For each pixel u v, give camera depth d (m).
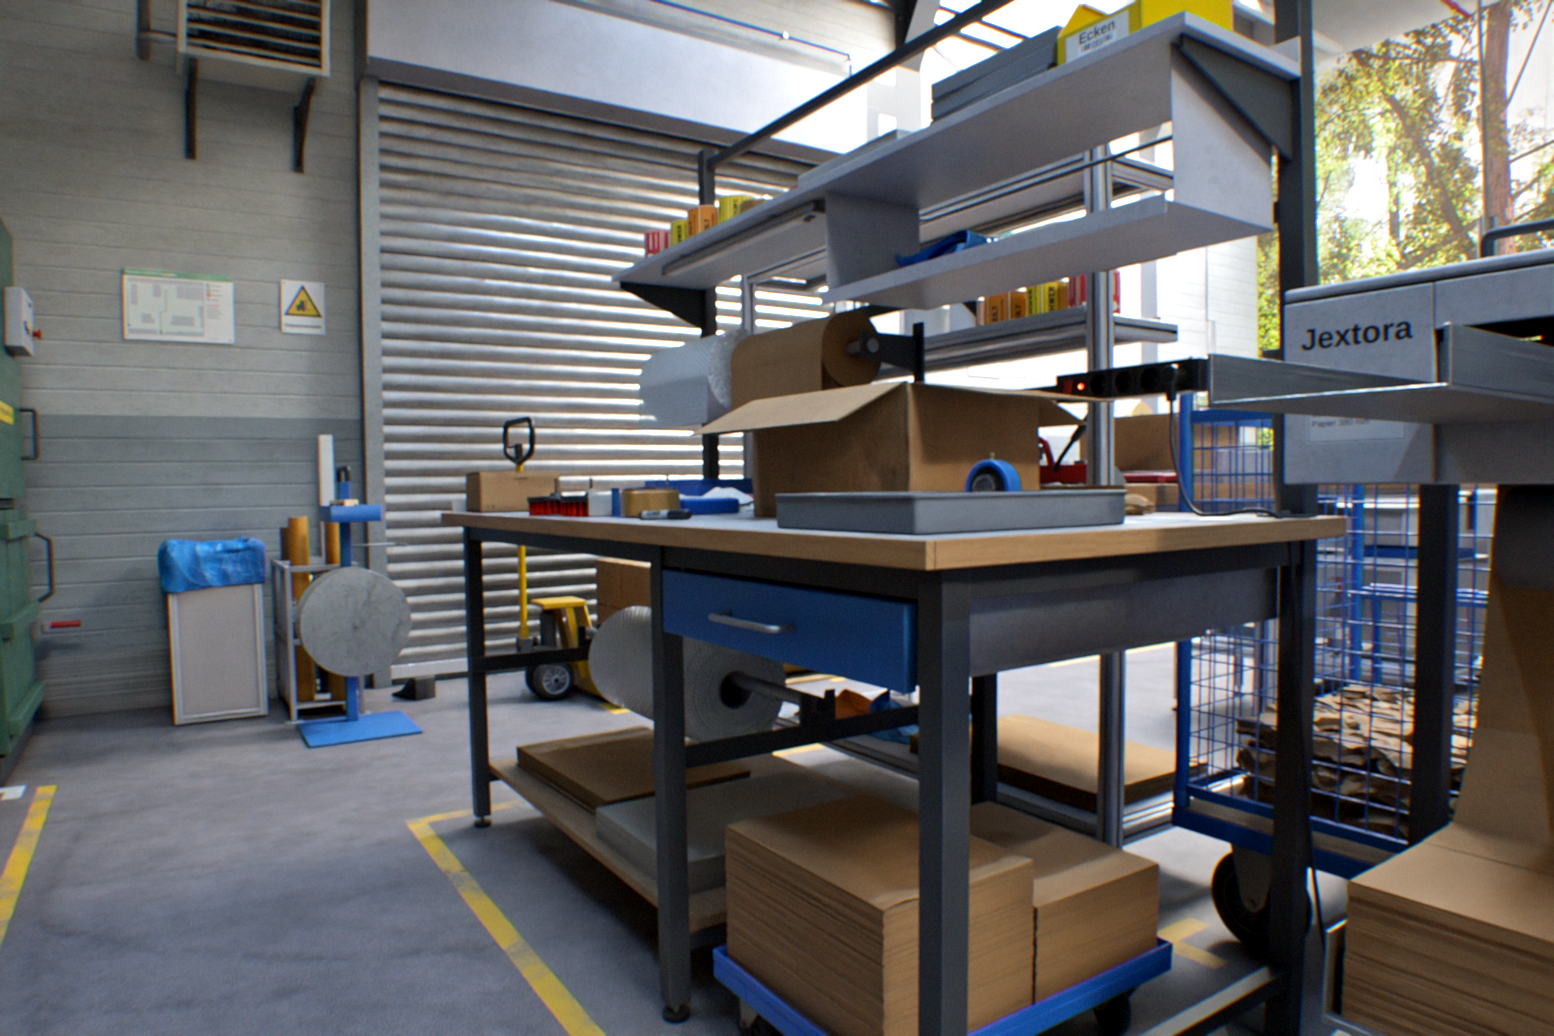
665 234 2.654
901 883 1.267
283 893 2.125
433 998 1.680
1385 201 7.439
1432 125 7.105
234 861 2.310
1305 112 1.372
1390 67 7.334
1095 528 1.142
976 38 6.426
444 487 4.549
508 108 4.647
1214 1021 1.326
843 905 1.250
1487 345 0.562
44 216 3.720
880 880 1.271
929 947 1.038
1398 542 3.576
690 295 2.868
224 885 2.164
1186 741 1.827
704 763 1.660
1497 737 1.181
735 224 2.167
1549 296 0.788
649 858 1.804
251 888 2.150
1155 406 7.627
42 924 1.936
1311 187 1.384
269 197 4.176
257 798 2.801
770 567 1.290
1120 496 1.218
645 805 2.041
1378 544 3.400
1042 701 3.970
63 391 3.784
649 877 1.806
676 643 1.578
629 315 5.037
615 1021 1.607
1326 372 0.749
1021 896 1.324
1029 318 1.994
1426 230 7.194
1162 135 7.602
